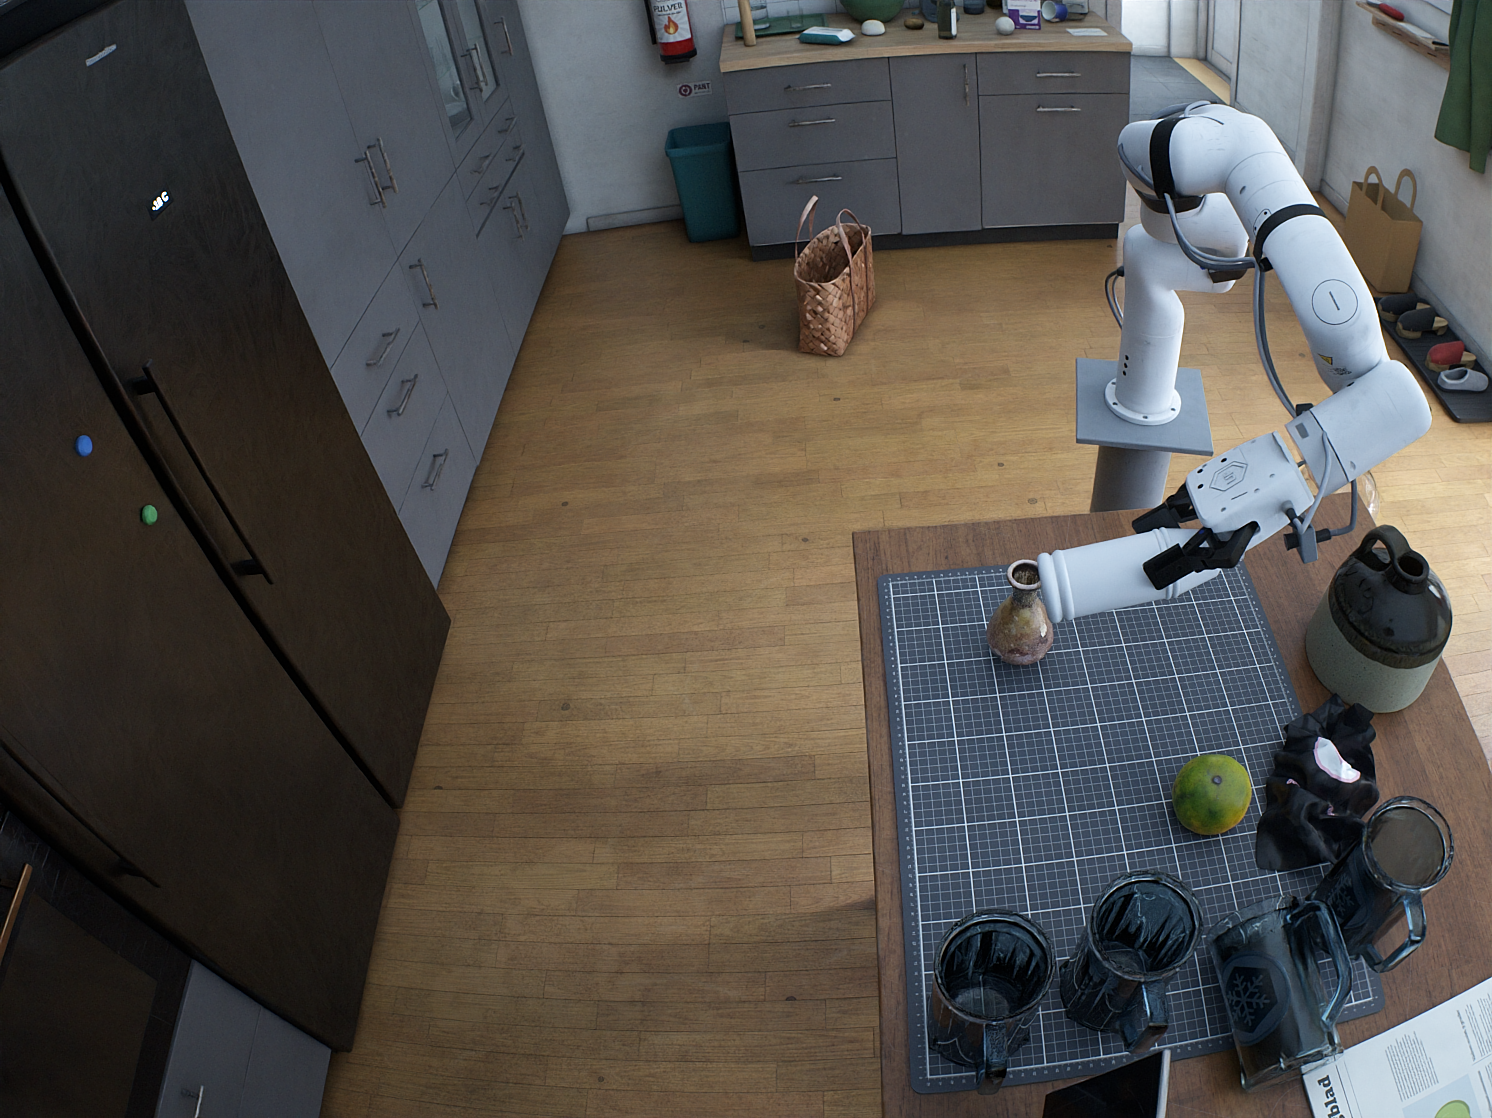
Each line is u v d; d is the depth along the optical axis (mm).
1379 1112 575
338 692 1910
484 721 2380
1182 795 808
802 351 3314
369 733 2023
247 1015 1431
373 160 2280
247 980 1415
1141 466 1449
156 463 1383
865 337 3334
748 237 3685
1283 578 1020
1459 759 799
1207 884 782
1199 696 930
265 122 1755
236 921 1424
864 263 3252
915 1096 701
